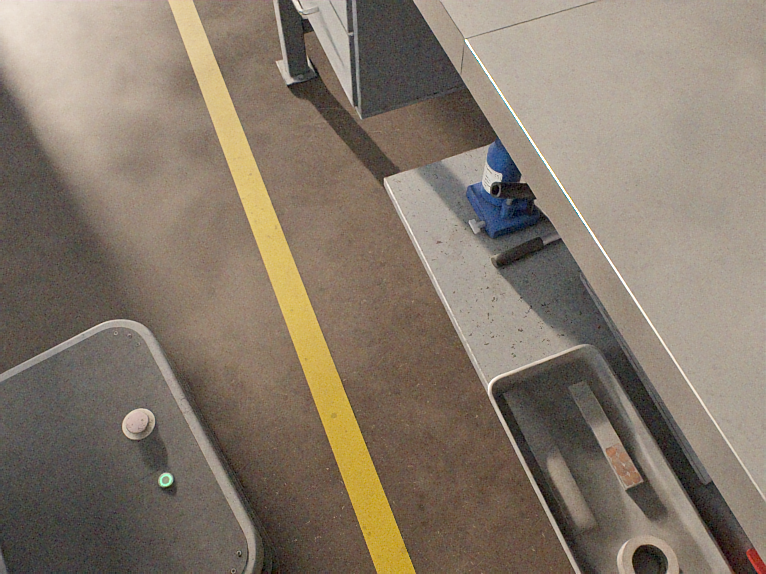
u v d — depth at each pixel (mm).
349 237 1530
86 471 1009
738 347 429
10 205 1582
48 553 955
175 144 1665
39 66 1797
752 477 390
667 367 435
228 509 981
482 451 1294
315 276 1482
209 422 1327
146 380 1077
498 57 554
